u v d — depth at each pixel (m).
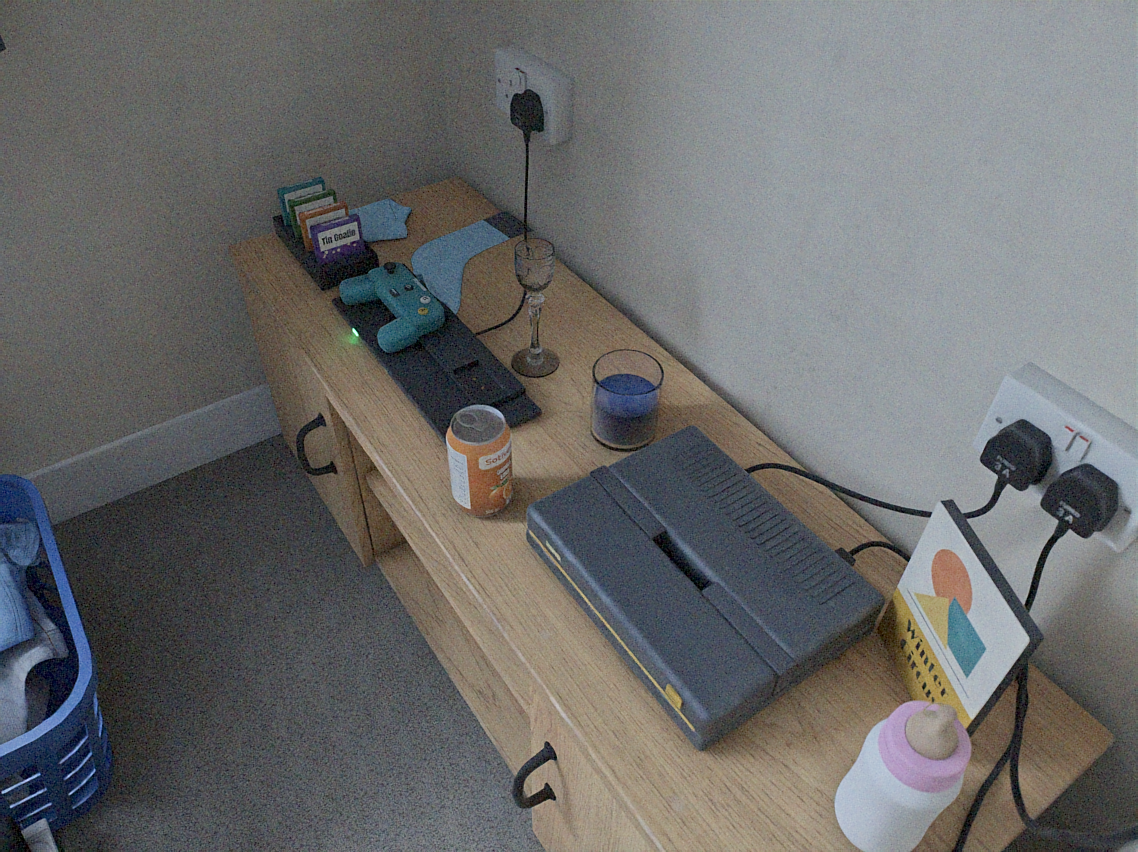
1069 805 0.877
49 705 1.249
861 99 0.767
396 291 1.141
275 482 1.576
